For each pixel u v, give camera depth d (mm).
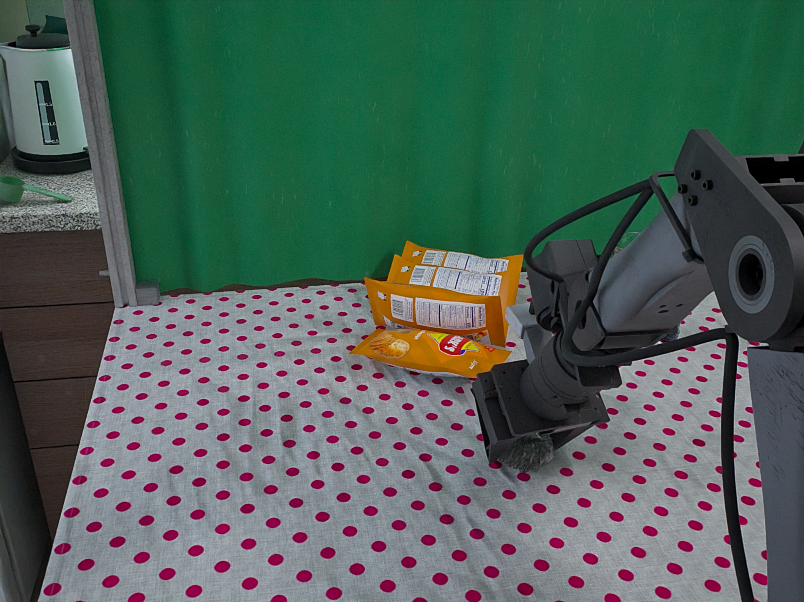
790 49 1191
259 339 1061
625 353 449
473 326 1004
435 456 853
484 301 975
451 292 994
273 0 1024
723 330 412
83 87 984
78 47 962
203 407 922
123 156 1066
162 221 1131
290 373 990
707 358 1046
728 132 1233
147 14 1006
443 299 991
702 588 702
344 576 703
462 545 739
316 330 1086
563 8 1095
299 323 1102
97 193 1048
